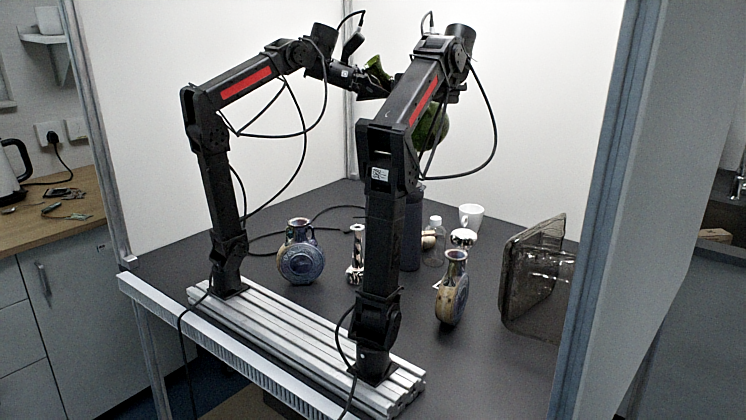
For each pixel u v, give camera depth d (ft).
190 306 3.960
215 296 3.856
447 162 5.714
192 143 3.449
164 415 5.240
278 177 5.782
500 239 5.082
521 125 5.034
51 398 5.808
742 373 5.405
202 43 4.636
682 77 1.857
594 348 1.909
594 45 4.394
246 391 6.141
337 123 6.307
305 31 5.532
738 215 6.221
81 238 5.618
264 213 5.598
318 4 5.574
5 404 5.426
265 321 3.570
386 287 2.875
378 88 3.814
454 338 3.635
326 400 3.089
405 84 2.782
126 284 4.330
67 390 5.935
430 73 2.810
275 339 3.389
